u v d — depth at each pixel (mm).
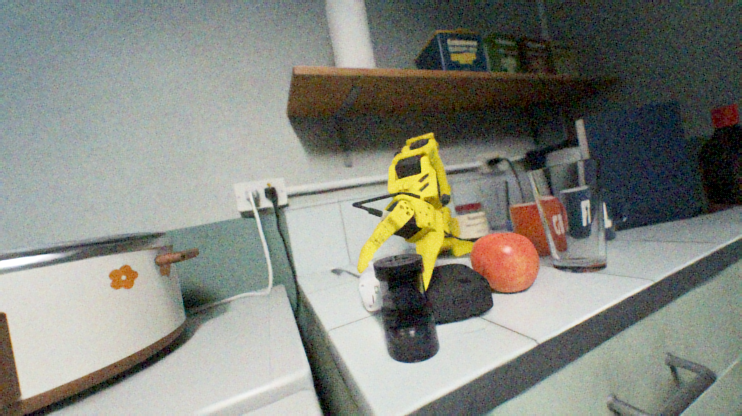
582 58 1050
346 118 782
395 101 740
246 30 696
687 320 341
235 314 470
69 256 267
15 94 528
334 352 302
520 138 1044
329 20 648
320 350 474
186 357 328
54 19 557
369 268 450
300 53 744
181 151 625
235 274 650
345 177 770
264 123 697
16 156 523
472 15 992
